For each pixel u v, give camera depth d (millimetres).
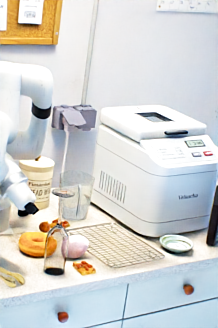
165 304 2285
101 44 2580
